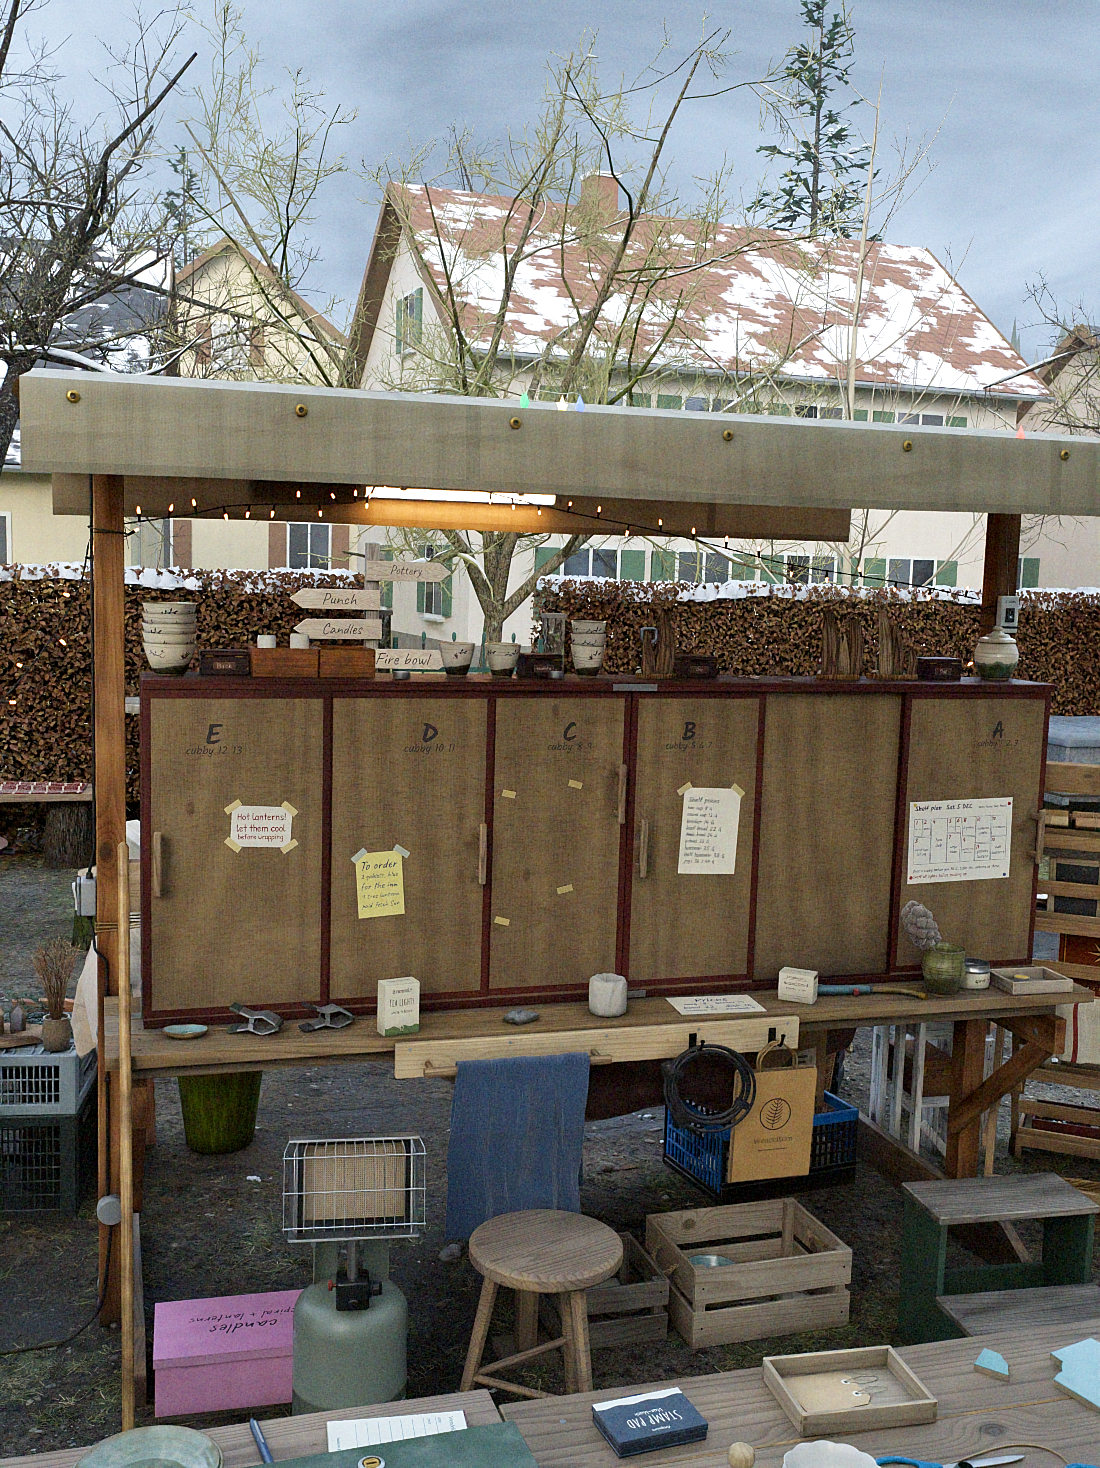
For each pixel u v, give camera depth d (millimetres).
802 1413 1683
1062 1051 3701
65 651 8892
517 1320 3421
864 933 3699
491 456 2736
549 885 3426
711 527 4832
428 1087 5162
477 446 2725
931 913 3564
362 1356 2840
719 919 3567
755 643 10175
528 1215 3135
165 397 2556
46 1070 4018
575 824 3426
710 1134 4314
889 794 3670
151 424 2551
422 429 2689
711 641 10066
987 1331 3234
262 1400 3174
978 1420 1730
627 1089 4460
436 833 3322
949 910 3747
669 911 3525
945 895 3738
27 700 9315
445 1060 3181
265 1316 3288
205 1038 3125
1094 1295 3412
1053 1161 4679
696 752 3493
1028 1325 3265
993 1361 1843
